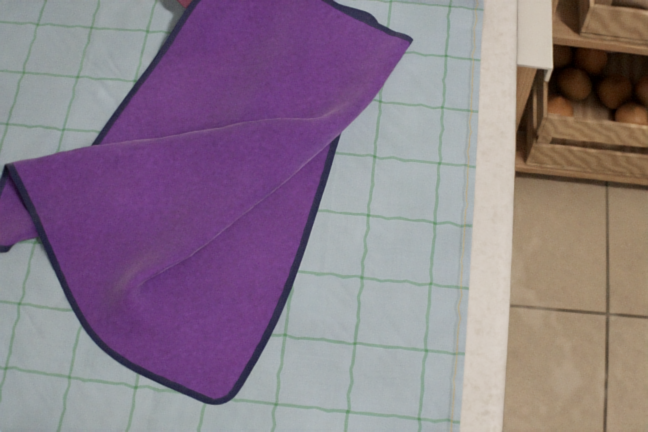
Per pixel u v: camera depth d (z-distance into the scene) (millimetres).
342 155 819
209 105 840
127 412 726
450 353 744
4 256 783
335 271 775
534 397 1582
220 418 724
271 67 847
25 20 887
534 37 887
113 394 732
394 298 764
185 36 859
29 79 857
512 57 864
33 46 873
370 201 801
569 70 1717
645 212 1725
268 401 729
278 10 881
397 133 828
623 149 1693
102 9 890
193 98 844
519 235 1709
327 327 755
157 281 770
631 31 1297
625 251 1693
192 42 859
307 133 798
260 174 795
